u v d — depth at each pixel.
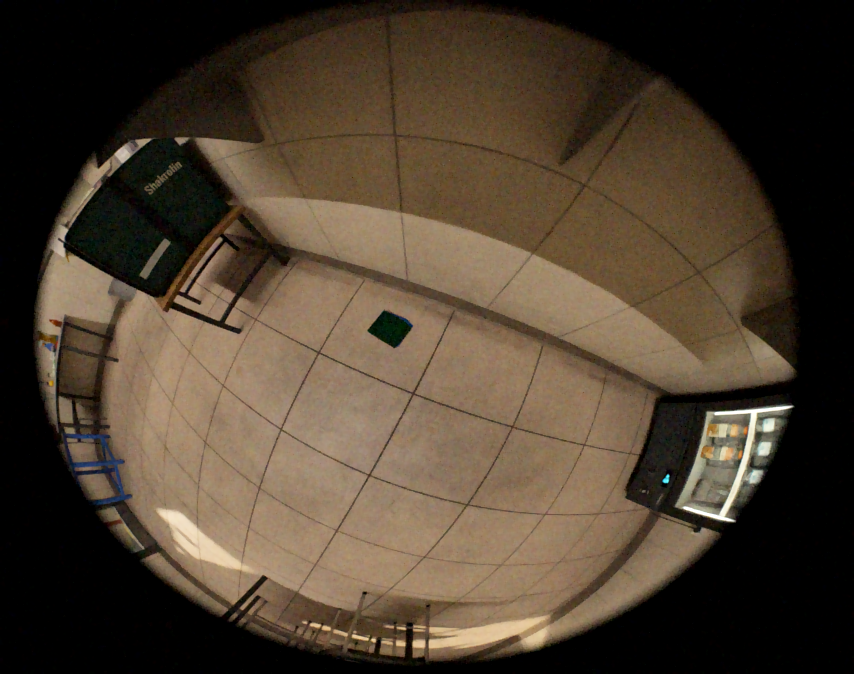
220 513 0.466
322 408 0.701
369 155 0.274
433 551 0.492
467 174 0.264
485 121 0.159
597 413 0.677
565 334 0.635
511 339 0.785
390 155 0.266
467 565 0.449
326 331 0.793
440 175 0.284
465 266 0.531
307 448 0.648
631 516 0.432
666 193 0.109
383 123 0.199
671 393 0.577
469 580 0.400
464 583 0.391
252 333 0.789
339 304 0.829
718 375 0.257
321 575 0.388
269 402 0.699
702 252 0.125
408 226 0.456
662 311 0.292
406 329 0.783
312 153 0.282
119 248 0.163
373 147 0.253
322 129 0.218
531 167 0.205
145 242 0.244
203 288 0.877
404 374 0.744
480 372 0.746
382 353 0.768
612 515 0.468
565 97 0.077
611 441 0.628
